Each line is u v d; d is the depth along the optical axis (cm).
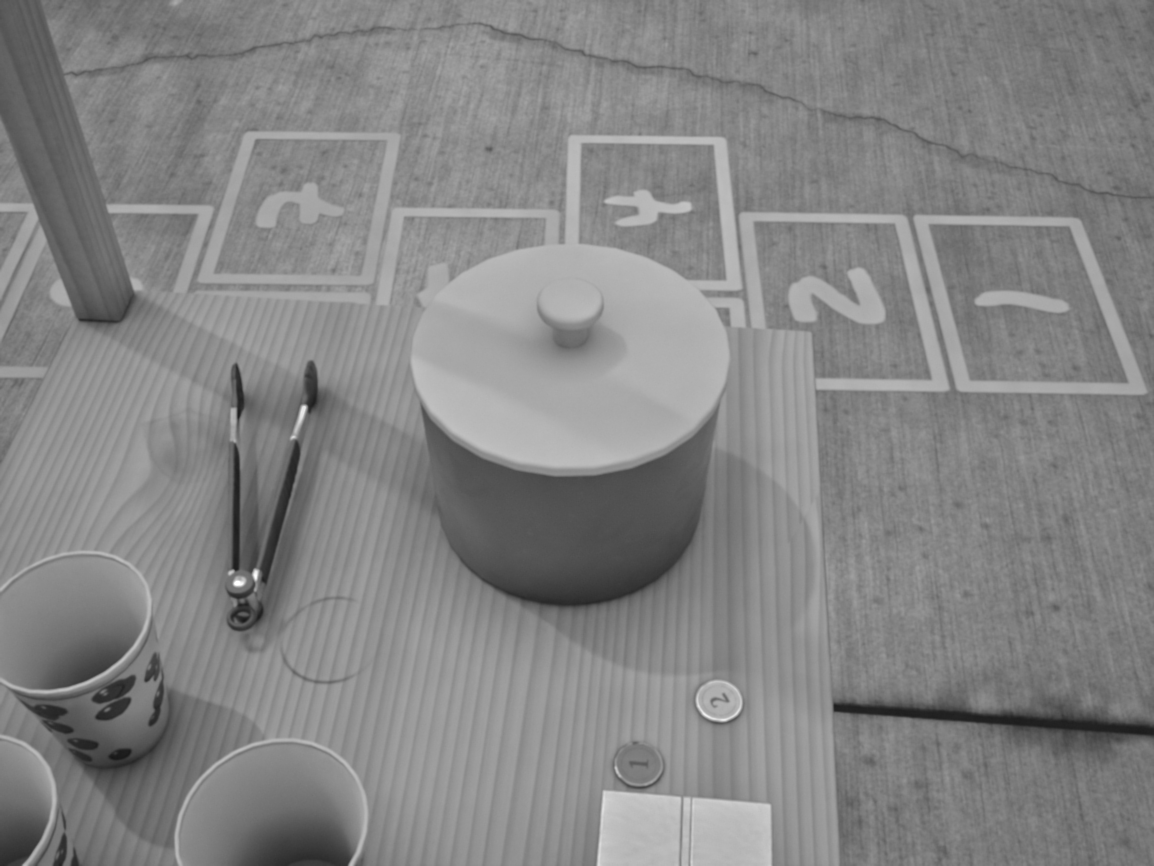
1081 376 193.6
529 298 69.3
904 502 177.1
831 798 64.1
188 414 81.4
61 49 253.7
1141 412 188.6
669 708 67.5
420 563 73.7
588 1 266.3
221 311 87.9
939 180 225.9
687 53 253.1
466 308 69.1
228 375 83.8
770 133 235.1
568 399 64.4
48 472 78.2
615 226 217.0
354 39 256.2
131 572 62.0
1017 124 237.5
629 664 69.3
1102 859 142.8
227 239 214.4
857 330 200.1
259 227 216.5
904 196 222.8
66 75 247.4
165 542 74.6
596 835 62.7
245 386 83.1
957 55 253.1
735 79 247.0
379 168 227.6
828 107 240.8
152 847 62.2
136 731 63.2
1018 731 153.5
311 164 228.4
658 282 70.7
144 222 217.4
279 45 254.6
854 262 211.0
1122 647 161.4
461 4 265.3
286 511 76.2
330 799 57.5
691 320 68.7
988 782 149.1
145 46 254.4
